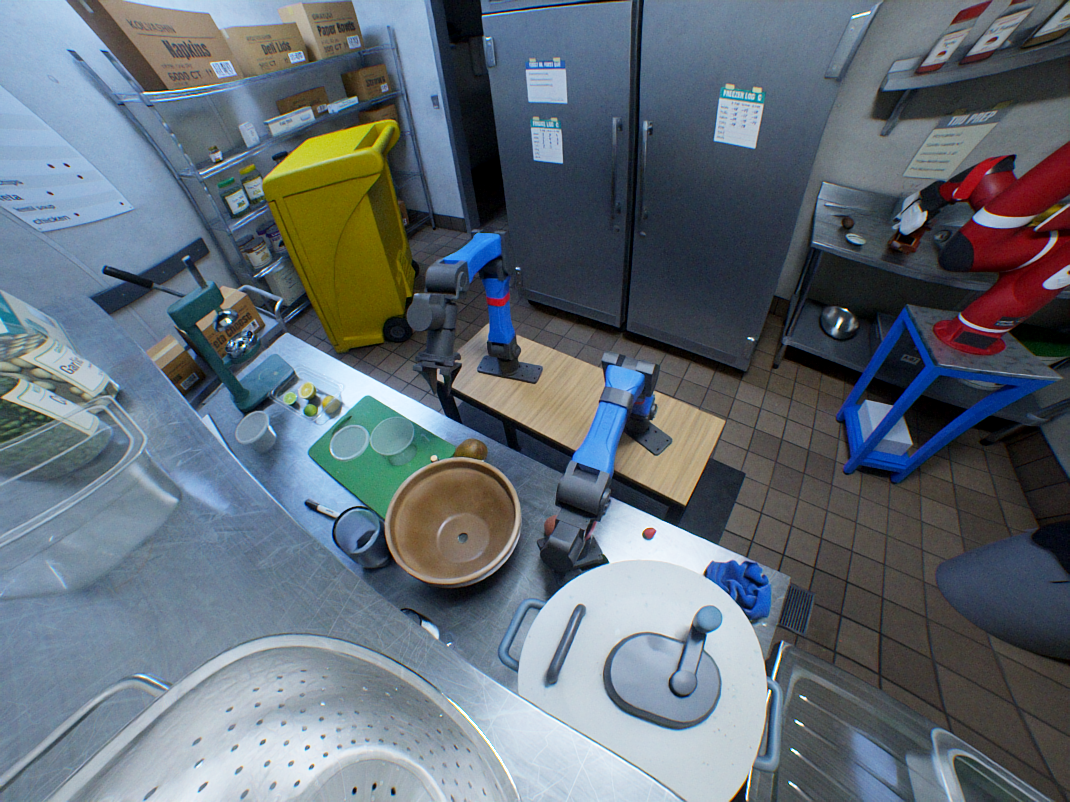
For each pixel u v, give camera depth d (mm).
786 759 581
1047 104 1444
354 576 333
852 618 1404
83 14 1733
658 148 1641
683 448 1073
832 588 1496
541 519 947
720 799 387
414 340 2830
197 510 385
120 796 170
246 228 2763
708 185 1635
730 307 1990
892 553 1546
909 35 1458
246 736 203
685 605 536
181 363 1389
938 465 1792
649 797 213
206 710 185
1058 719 1213
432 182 3593
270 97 2480
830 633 1383
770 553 1649
